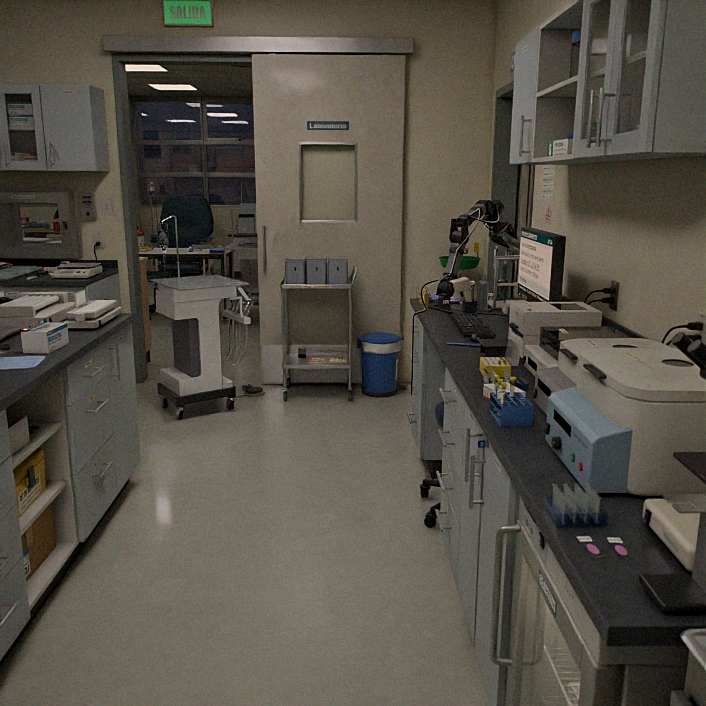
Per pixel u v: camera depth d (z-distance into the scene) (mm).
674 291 2313
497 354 2607
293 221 5153
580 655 1294
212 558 2955
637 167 2598
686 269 2233
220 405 4954
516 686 1800
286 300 5216
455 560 2578
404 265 5320
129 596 2686
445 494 2817
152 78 9185
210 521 3275
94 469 2985
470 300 3445
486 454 2028
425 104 5049
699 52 1826
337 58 4894
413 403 4029
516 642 1771
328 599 2669
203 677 2251
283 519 3295
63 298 3399
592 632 1243
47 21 4871
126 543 3076
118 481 3308
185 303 4494
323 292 5281
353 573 2845
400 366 5508
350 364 4967
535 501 1460
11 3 4840
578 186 3237
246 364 6053
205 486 3647
